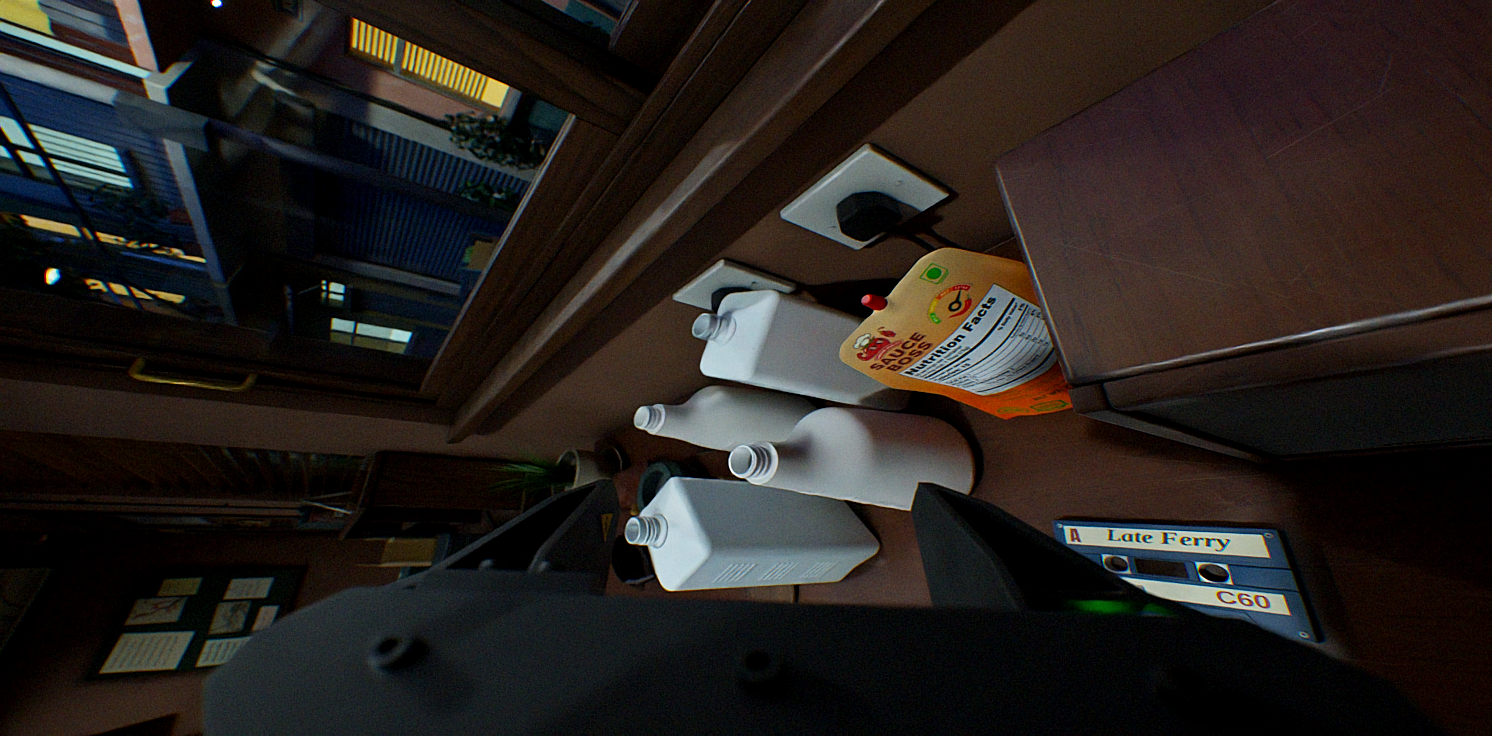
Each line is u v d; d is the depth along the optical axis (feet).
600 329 1.905
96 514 6.250
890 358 0.932
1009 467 1.220
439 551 3.926
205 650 8.803
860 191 1.195
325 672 0.174
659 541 1.226
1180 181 0.520
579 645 0.178
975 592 0.296
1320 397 0.493
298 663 0.178
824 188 1.182
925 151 1.119
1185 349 0.478
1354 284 0.404
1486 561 0.687
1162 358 0.490
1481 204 0.365
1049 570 0.327
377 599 0.201
